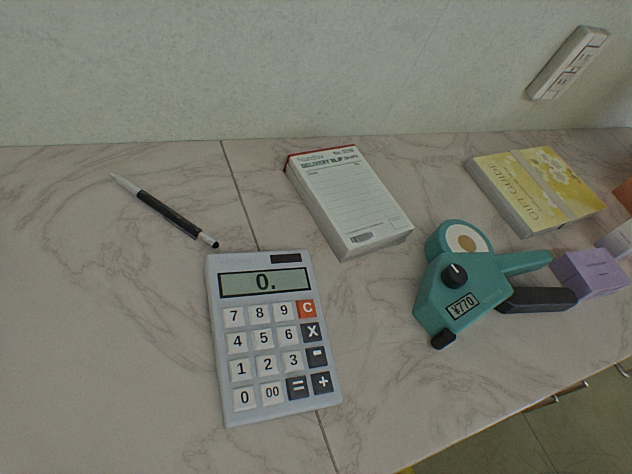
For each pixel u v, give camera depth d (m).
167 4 0.380
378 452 0.368
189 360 0.365
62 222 0.405
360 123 0.618
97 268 0.389
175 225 0.437
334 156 0.543
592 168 0.808
